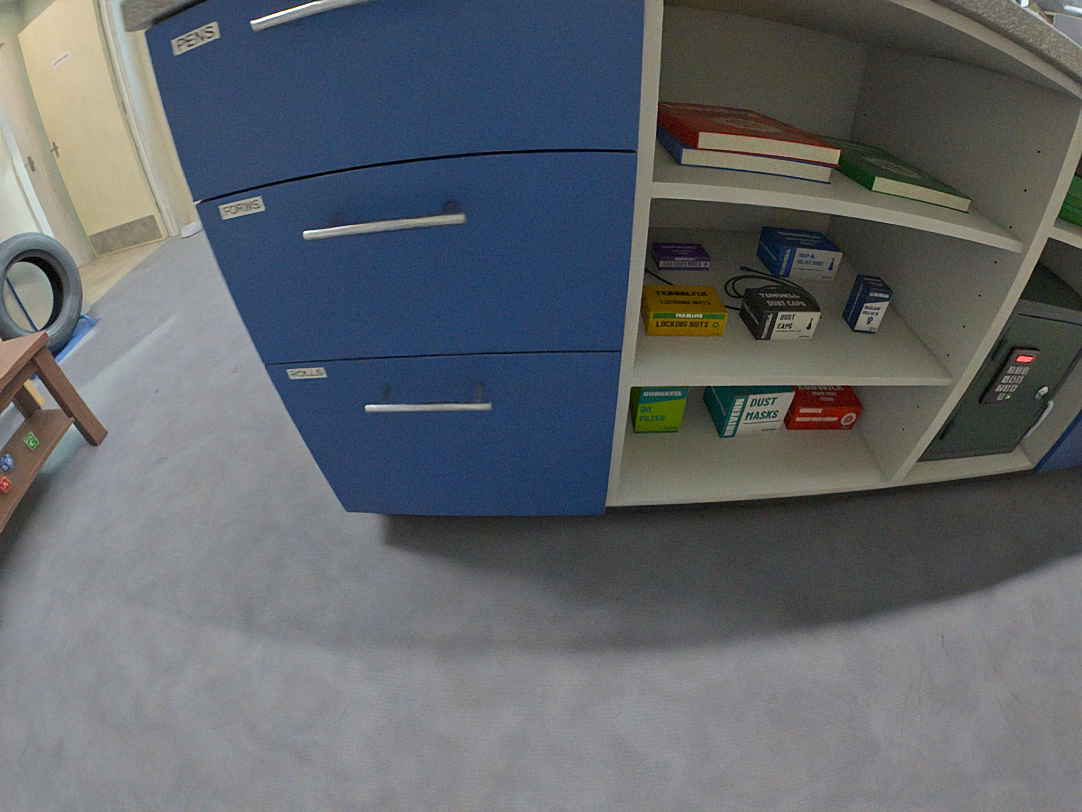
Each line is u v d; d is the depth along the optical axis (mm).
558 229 447
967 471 813
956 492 897
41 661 562
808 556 823
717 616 751
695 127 466
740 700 638
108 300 1886
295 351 549
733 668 679
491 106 358
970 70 438
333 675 673
